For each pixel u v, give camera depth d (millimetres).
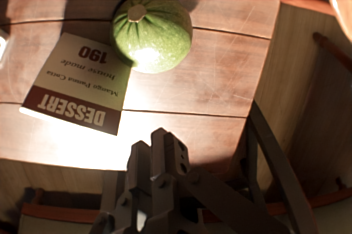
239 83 382
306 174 1245
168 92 384
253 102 814
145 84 374
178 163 138
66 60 286
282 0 544
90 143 431
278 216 1085
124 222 124
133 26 244
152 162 141
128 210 128
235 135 441
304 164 1193
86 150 440
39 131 410
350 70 598
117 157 454
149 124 416
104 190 653
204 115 413
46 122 400
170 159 140
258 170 1182
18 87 358
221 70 368
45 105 236
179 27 249
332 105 987
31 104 230
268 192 1298
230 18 323
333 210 1081
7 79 348
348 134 1105
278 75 891
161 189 123
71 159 451
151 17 241
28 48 324
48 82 255
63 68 276
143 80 370
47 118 232
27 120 395
